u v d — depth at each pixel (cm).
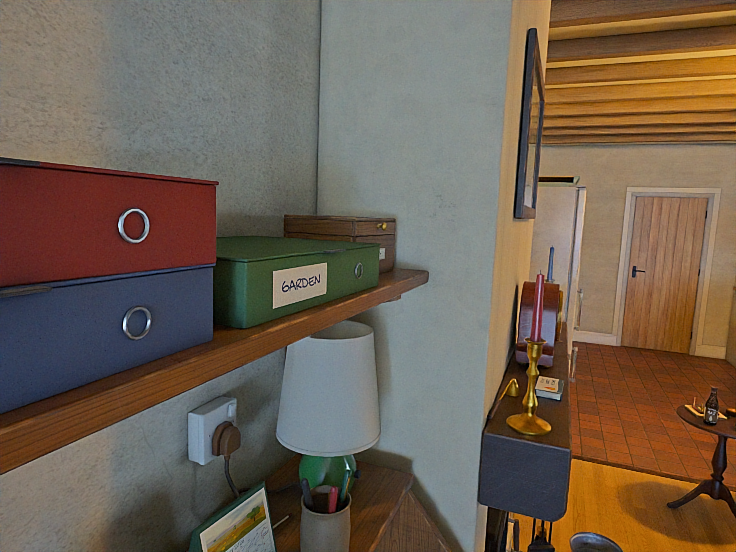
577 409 416.8
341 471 89.1
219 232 82.1
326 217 84.8
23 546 55.0
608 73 304.9
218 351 40.3
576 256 326.8
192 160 74.8
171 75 69.5
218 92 79.0
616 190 620.6
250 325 47.6
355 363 84.1
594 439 360.4
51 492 57.6
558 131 508.1
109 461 65.0
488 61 95.4
